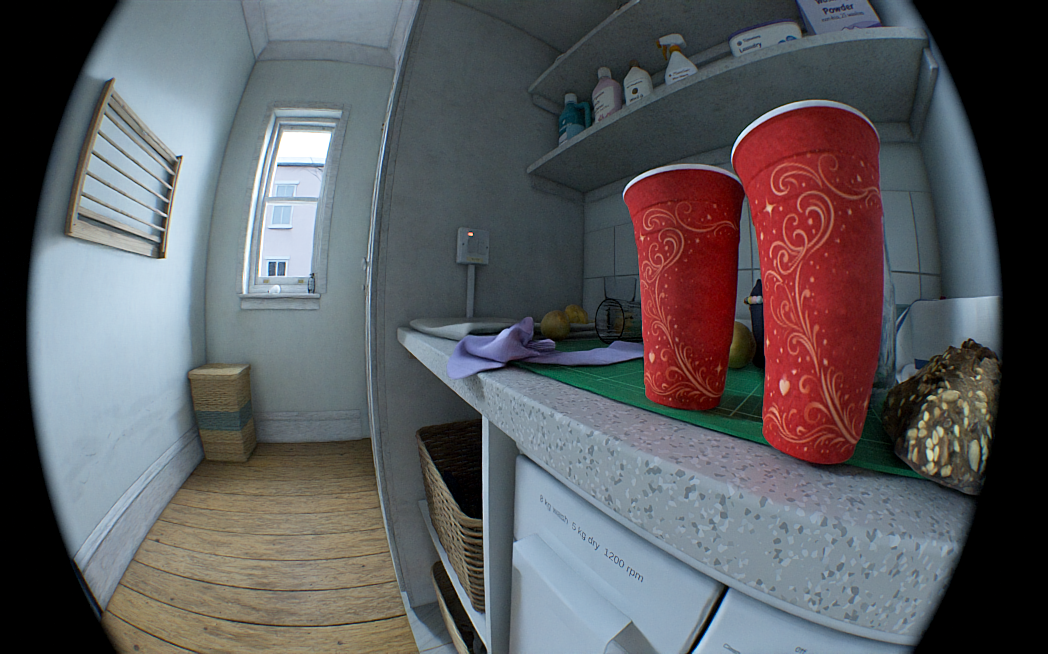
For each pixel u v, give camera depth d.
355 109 1.752
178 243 0.816
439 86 0.683
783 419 0.069
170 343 0.789
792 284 0.064
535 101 0.848
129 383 0.388
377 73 1.792
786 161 0.056
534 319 0.912
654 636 0.110
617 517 0.155
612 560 0.151
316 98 1.548
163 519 0.404
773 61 0.214
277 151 1.562
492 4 0.685
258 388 1.520
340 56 1.563
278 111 1.397
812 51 0.141
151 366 0.588
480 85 0.752
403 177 0.664
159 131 0.381
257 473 1.159
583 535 0.178
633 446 0.101
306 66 1.426
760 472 0.066
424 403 0.735
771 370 0.079
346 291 1.891
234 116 1.144
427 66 0.654
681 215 0.117
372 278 0.668
